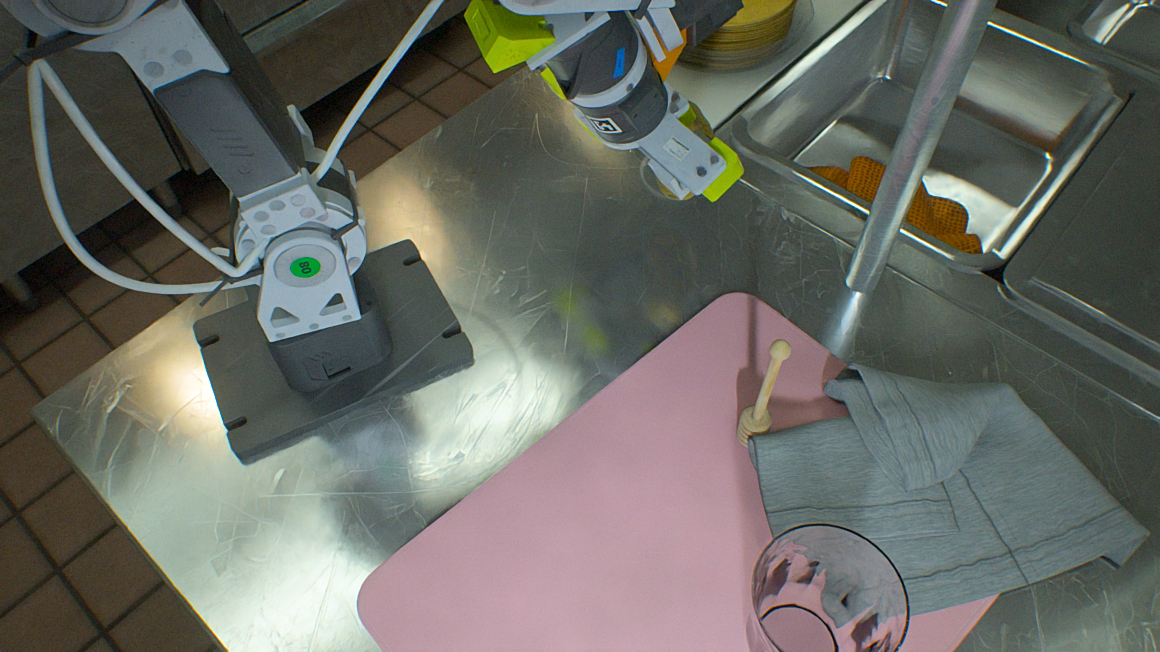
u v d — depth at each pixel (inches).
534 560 20.58
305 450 22.69
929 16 34.39
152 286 19.74
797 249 26.56
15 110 58.85
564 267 26.34
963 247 28.93
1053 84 32.51
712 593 19.99
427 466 22.33
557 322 25.07
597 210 27.77
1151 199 26.98
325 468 22.36
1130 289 24.79
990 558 20.11
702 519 21.12
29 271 73.89
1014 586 19.75
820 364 23.80
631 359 24.22
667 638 19.39
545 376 23.94
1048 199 27.42
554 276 26.13
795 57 32.49
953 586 19.75
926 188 32.75
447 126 30.46
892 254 26.35
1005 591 19.95
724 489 21.59
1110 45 38.60
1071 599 19.79
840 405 22.99
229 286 21.41
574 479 21.86
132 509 21.75
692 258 26.44
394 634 19.58
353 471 22.28
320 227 19.70
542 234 27.19
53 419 23.44
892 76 37.04
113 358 24.65
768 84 31.78
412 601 20.04
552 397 23.52
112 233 76.42
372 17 77.87
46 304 71.59
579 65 18.24
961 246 29.00
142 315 70.62
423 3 81.71
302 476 22.23
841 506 20.82
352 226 19.84
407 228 27.49
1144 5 40.32
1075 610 19.63
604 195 28.18
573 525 21.10
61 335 69.64
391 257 26.26
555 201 28.06
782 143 33.21
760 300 25.21
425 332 24.50
